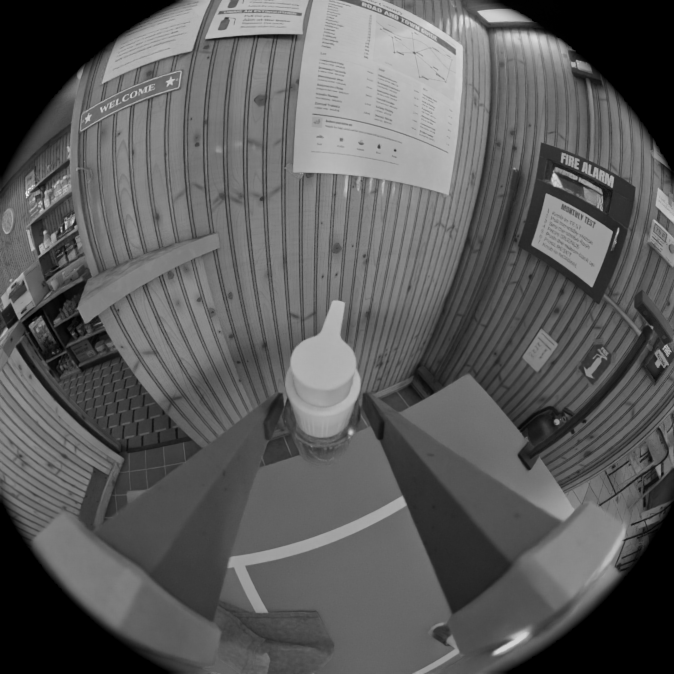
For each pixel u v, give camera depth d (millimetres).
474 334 944
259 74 199
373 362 1100
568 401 509
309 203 488
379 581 206
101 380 1168
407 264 776
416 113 377
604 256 254
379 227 623
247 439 52
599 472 291
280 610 148
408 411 486
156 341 417
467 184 628
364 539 273
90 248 248
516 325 719
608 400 326
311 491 341
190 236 402
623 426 237
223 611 113
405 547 256
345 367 69
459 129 446
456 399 513
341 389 67
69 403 478
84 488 394
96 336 1274
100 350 1224
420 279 862
